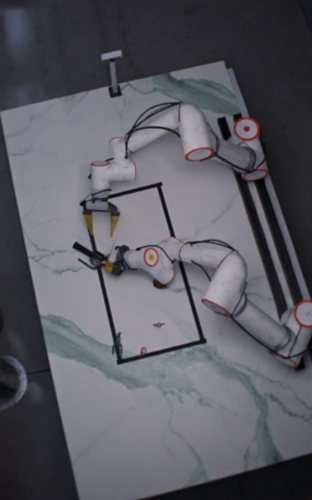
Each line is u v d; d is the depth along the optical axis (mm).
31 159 3302
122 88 3425
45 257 3128
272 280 3018
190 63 4438
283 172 4151
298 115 4284
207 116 3356
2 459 3609
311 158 4178
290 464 3557
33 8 4630
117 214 2988
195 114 2711
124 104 3392
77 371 2943
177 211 3188
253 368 2925
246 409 2864
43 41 4532
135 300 3046
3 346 3829
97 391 2910
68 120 3370
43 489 3549
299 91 4345
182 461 2797
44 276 3097
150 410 2876
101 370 2942
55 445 3630
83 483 2776
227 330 2987
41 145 3327
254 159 2952
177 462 2796
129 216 3186
